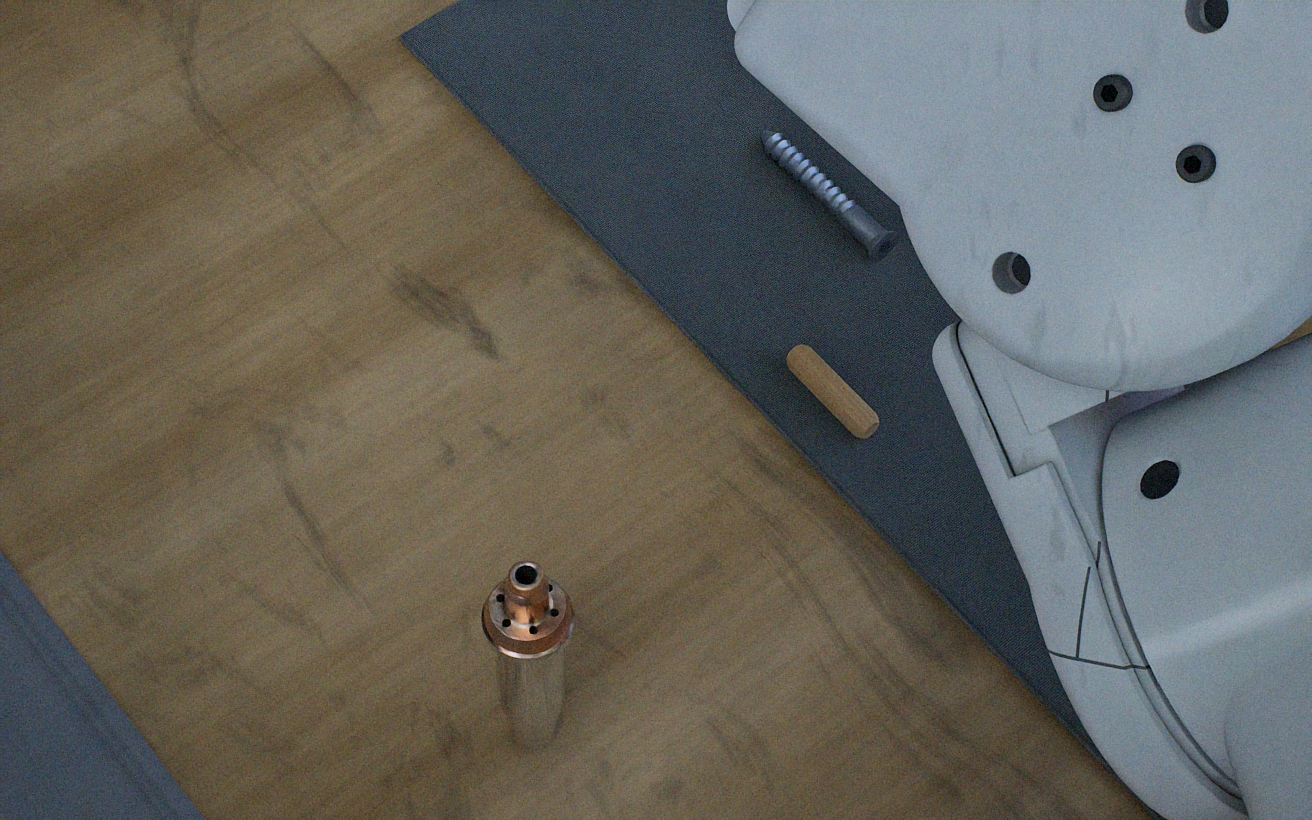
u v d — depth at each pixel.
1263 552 0.417
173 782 0.567
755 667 0.589
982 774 0.576
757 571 0.603
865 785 0.573
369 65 0.687
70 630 0.589
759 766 0.575
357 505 0.610
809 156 0.670
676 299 0.643
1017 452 0.441
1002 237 0.413
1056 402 0.435
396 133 0.674
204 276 0.646
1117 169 0.400
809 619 0.596
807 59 0.426
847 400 0.618
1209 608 0.423
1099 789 0.575
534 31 0.691
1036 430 0.438
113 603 0.593
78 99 0.677
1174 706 0.431
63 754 0.570
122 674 0.583
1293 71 0.384
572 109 0.677
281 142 0.671
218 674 0.583
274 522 0.606
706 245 0.653
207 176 0.664
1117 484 0.440
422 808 0.567
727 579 0.602
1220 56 0.389
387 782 0.570
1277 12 0.383
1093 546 0.436
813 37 0.425
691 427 0.625
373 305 0.643
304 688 0.582
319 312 0.641
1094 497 0.441
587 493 0.614
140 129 0.672
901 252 0.654
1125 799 0.573
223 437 0.619
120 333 0.635
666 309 0.642
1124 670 0.429
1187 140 0.394
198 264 0.648
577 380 0.632
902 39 0.417
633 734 0.578
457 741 0.576
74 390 0.625
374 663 0.586
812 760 0.576
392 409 0.625
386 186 0.664
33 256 0.648
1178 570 0.426
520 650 0.521
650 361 0.636
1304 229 0.386
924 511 0.610
